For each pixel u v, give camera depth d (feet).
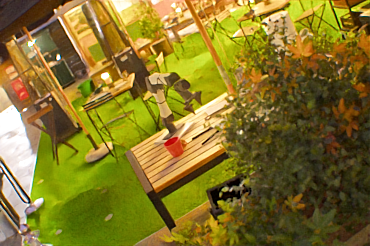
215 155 8.041
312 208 5.763
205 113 10.128
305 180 4.154
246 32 20.519
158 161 8.906
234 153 4.893
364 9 16.594
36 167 23.060
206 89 20.838
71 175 19.014
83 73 48.225
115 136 21.084
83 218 14.385
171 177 7.946
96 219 13.828
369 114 4.388
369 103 4.862
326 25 20.996
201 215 6.909
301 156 4.505
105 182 16.297
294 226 4.898
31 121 20.657
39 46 45.791
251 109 5.059
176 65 28.862
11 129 39.959
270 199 4.959
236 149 5.440
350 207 4.722
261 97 5.432
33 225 15.916
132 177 15.477
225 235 5.113
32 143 29.181
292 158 4.568
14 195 20.442
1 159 16.592
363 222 4.603
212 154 8.019
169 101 21.965
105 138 21.624
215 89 20.163
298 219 4.691
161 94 9.258
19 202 19.094
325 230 4.268
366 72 4.843
